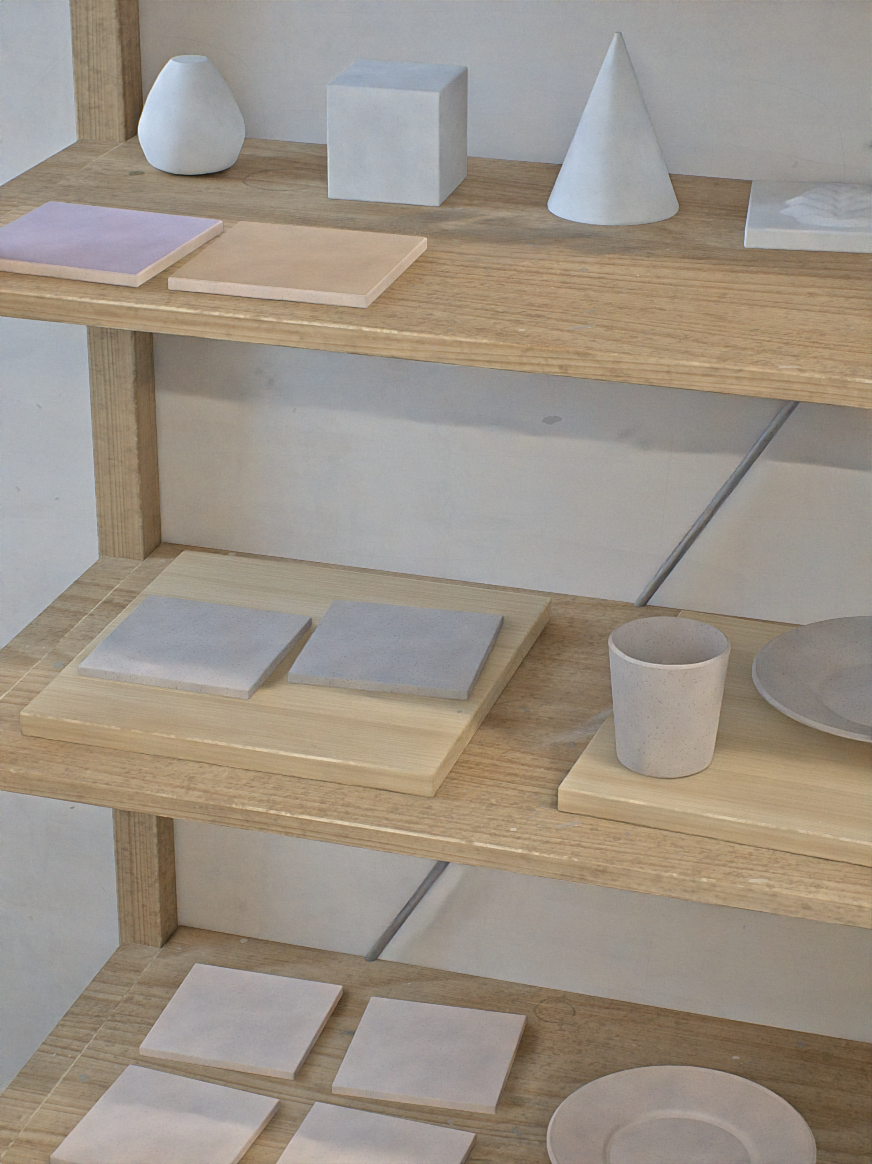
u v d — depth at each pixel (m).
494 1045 2.134
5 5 2.034
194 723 1.834
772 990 2.171
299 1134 2.025
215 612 1.981
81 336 2.127
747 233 1.748
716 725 1.765
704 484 2.015
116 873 2.269
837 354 1.560
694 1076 2.075
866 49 1.851
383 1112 2.065
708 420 1.994
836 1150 2.022
